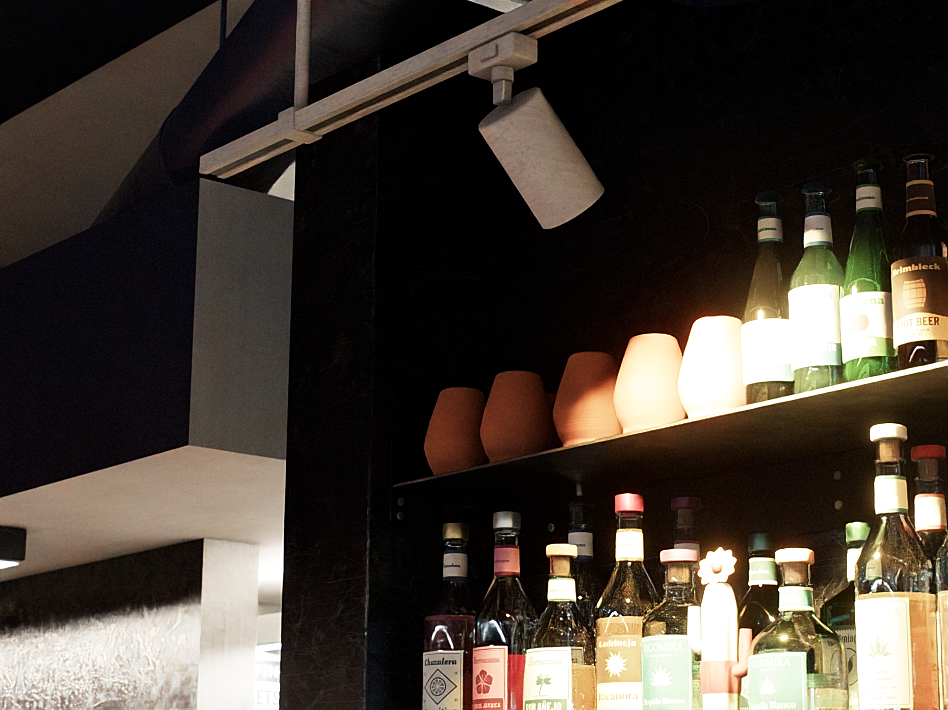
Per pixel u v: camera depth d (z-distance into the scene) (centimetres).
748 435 230.2
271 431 308.0
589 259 278.8
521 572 276.3
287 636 271.6
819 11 253.1
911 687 198.8
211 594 379.1
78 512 354.8
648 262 269.6
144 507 349.4
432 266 276.1
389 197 273.6
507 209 286.6
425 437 263.1
